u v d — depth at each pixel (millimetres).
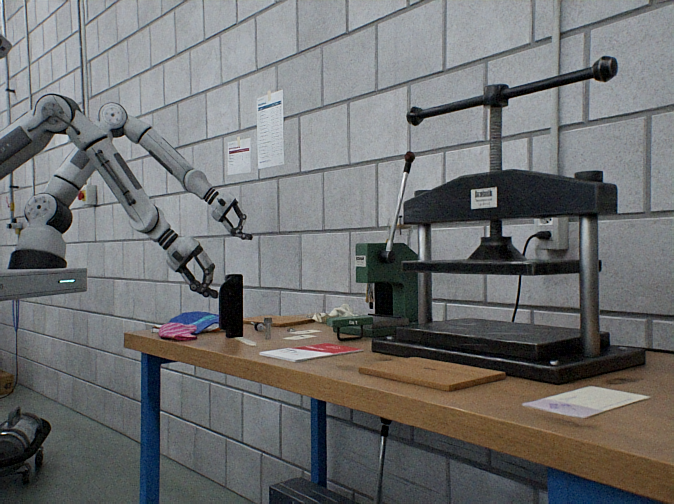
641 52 1614
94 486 3287
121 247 4162
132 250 4032
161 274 3723
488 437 956
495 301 1936
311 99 2620
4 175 1886
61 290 2194
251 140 2973
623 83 1645
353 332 1848
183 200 3502
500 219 1425
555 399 1053
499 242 1431
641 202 1612
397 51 2242
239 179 3059
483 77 1967
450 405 1017
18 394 5484
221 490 3158
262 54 2889
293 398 2740
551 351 1264
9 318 6142
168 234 1923
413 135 2187
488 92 1446
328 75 2535
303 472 2700
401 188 1917
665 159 1571
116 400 4236
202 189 2463
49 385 5270
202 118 3324
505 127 1904
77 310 4807
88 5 4482
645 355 1388
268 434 2889
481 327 1487
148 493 1992
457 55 2041
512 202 1385
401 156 2240
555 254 1785
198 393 3392
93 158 1874
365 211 2377
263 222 2905
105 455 3765
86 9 4512
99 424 4435
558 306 1780
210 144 3266
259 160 2921
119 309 4197
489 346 1314
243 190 3032
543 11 1813
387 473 2304
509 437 928
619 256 1653
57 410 4876
